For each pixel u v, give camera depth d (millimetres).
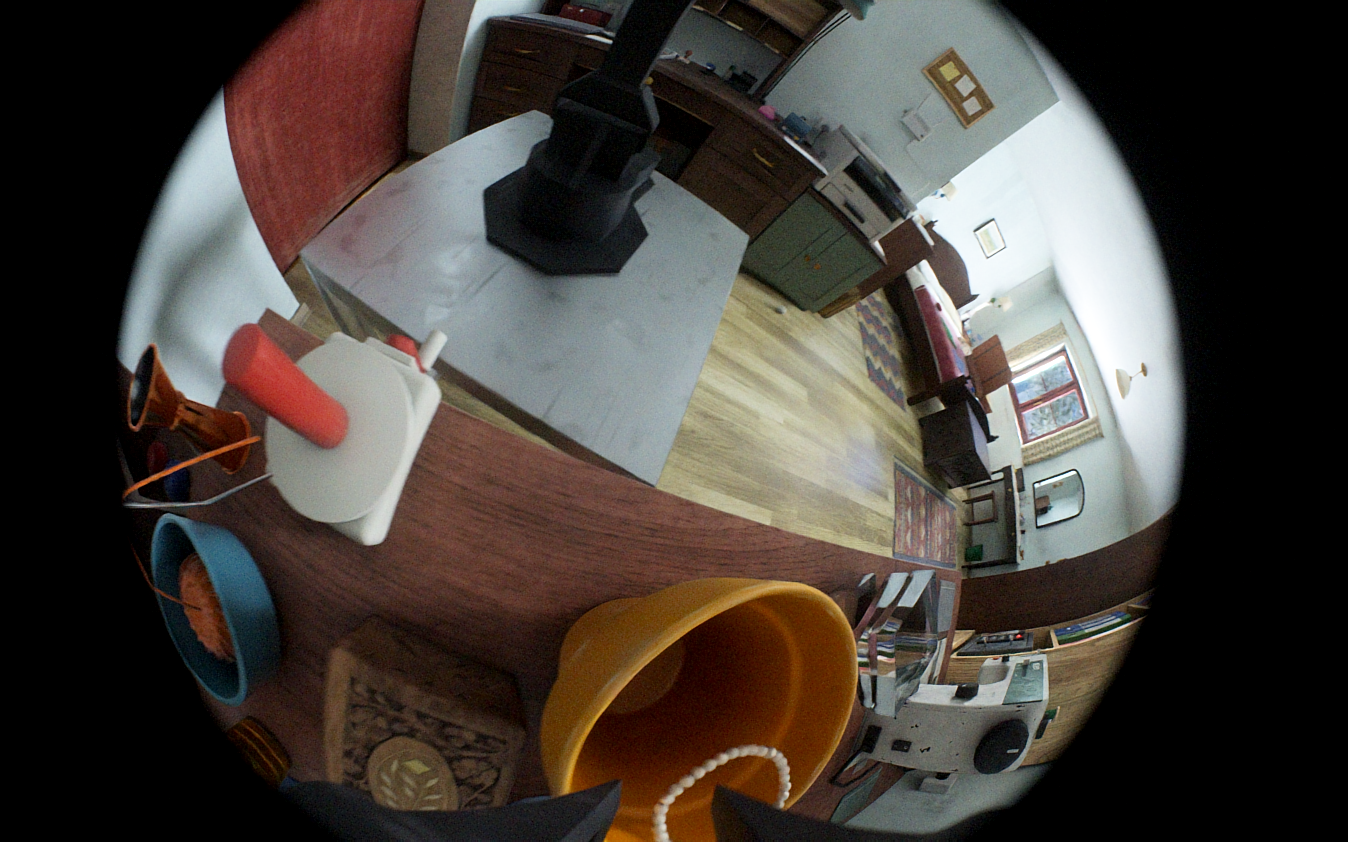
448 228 281
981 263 2351
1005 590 610
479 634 149
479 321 271
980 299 2751
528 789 110
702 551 231
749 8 576
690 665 180
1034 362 2253
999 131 518
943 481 2357
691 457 1147
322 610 104
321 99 293
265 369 53
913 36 387
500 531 177
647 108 211
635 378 325
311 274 220
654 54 158
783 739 105
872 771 219
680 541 226
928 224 2345
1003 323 2766
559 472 205
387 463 127
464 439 184
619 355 325
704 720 140
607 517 210
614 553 203
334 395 120
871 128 984
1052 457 1741
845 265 1401
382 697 70
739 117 826
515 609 165
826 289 1579
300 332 141
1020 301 2348
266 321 124
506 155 348
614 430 298
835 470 1502
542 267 310
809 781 73
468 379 259
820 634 118
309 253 194
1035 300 2155
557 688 82
